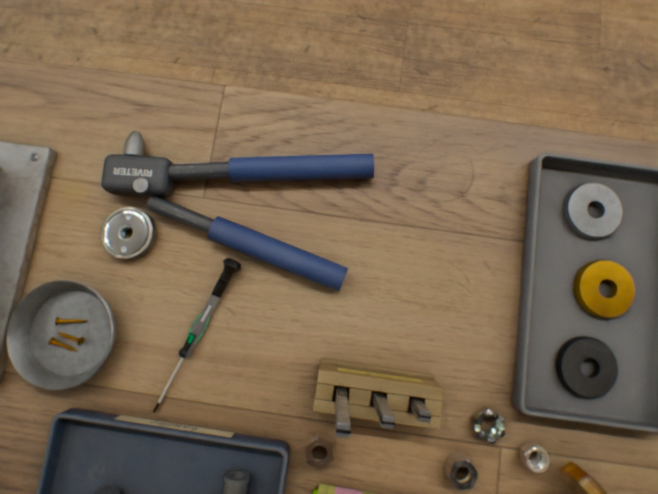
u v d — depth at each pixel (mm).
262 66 1335
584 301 363
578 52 1337
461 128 399
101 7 1370
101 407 363
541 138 397
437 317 373
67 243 385
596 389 352
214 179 393
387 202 389
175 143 399
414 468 355
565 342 365
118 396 365
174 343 371
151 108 404
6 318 364
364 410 324
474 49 1340
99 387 366
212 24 1358
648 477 352
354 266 380
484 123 400
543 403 358
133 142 378
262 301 376
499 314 373
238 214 388
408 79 1326
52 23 1363
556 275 374
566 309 369
